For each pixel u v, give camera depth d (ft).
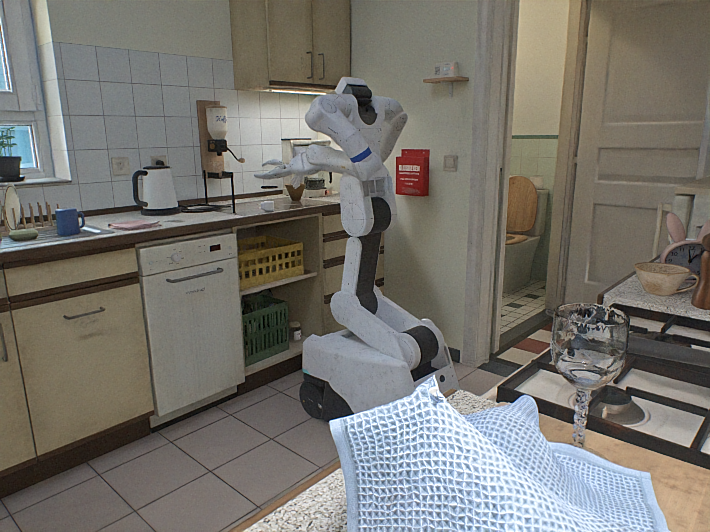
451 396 2.397
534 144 14.486
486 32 8.175
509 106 9.041
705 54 9.575
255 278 8.453
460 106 8.776
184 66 8.766
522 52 14.235
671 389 2.725
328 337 7.706
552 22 13.566
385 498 1.193
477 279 9.132
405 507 1.159
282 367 9.203
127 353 6.827
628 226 11.009
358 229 7.159
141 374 7.018
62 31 7.366
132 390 6.959
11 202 6.806
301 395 7.946
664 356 2.037
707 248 3.459
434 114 9.142
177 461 6.883
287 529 1.599
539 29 13.819
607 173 11.094
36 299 5.927
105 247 6.402
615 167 10.966
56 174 8.119
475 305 9.254
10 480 6.237
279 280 8.795
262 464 6.803
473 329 9.369
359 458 1.229
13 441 5.985
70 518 5.867
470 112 8.673
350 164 6.724
